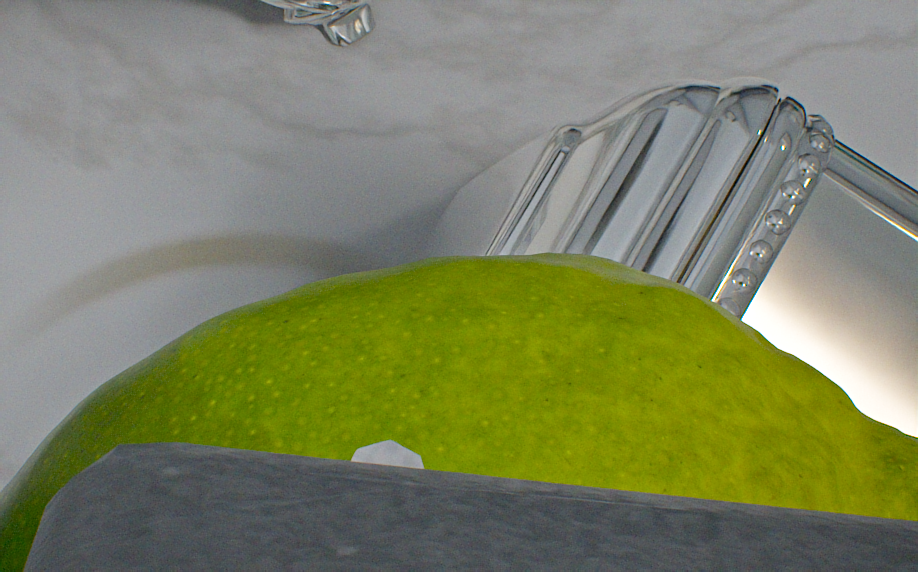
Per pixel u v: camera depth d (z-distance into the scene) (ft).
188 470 0.205
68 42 1.296
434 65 1.330
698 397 0.487
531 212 1.030
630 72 1.349
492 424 0.472
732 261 0.995
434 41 1.331
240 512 0.198
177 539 0.192
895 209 1.015
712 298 0.993
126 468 0.205
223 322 0.519
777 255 1.001
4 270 1.280
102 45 1.299
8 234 1.282
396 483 0.207
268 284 1.304
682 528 0.206
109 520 0.196
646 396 0.481
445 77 1.330
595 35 1.347
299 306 0.512
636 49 1.351
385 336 0.493
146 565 0.188
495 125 1.333
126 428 0.505
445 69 1.331
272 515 0.199
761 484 0.479
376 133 1.321
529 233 1.026
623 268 0.532
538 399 0.476
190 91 1.305
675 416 0.480
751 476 0.479
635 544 0.202
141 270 1.291
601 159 1.019
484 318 0.493
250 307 0.523
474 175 1.329
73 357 1.283
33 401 1.277
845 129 1.368
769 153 1.000
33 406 1.277
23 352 1.278
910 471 0.509
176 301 1.295
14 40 1.291
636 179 1.007
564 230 1.012
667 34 1.354
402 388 0.481
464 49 1.334
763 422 0.494
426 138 1.326
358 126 1.320
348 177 1.316
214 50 1.309
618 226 1.002
